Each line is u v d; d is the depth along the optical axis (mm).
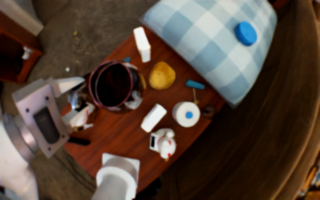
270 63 487
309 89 168
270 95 346
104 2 955
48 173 649
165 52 423
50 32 840
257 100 411
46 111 118
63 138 162
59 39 852
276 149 168
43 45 812
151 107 394
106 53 904
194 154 531
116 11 960
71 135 339
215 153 402
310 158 128
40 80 129
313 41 202
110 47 920
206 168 365
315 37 198
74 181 705
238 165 254
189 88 419
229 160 303
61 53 843
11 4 276
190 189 320
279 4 457
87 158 337
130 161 355
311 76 176
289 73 285
